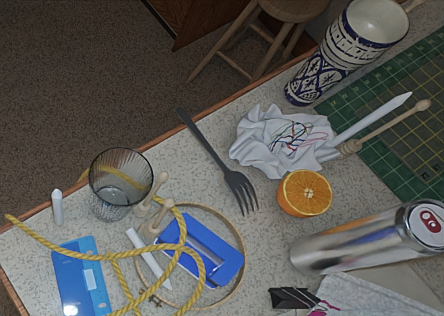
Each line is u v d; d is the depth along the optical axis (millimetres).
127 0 1646
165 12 1454
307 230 421
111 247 416
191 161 444
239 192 418
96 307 396
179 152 447
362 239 306
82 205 429
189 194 433
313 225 422
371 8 370
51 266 410
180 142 451
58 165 1432
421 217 270
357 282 401
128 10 1631
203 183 436
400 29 357
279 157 441
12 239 419
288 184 401
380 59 482
